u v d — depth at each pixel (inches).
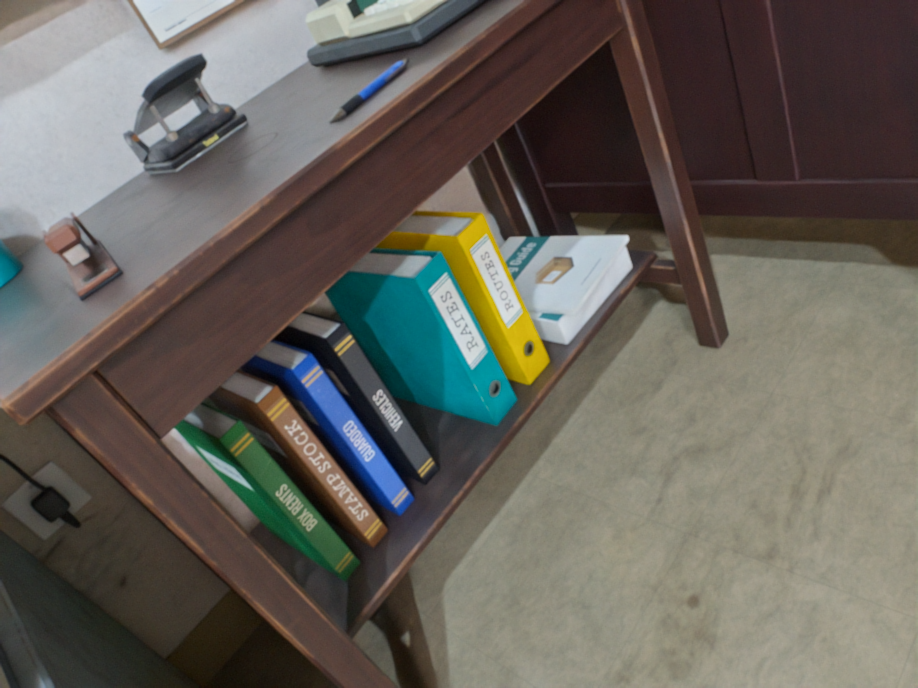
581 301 44.85
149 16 37.22
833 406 42.71
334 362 36.37
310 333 35.86
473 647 40.35
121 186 37.41
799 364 46.43
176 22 38.23
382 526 39.09
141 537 42.13
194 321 23.71
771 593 35.52
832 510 37.56
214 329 24.25
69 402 20.96
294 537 38.16
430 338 39.85
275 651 46.21
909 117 35.94
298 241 26.03
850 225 55.16
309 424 39.00
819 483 39.13
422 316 38.63
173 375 23.48
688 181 44.08
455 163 30.84
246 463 32.61
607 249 48.18
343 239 27.39
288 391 36.94
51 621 27.37
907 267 49.03
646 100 40.19
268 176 25.61
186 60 31.74
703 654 34.61
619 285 48.44
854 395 42.67
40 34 34.67
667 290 58.64
